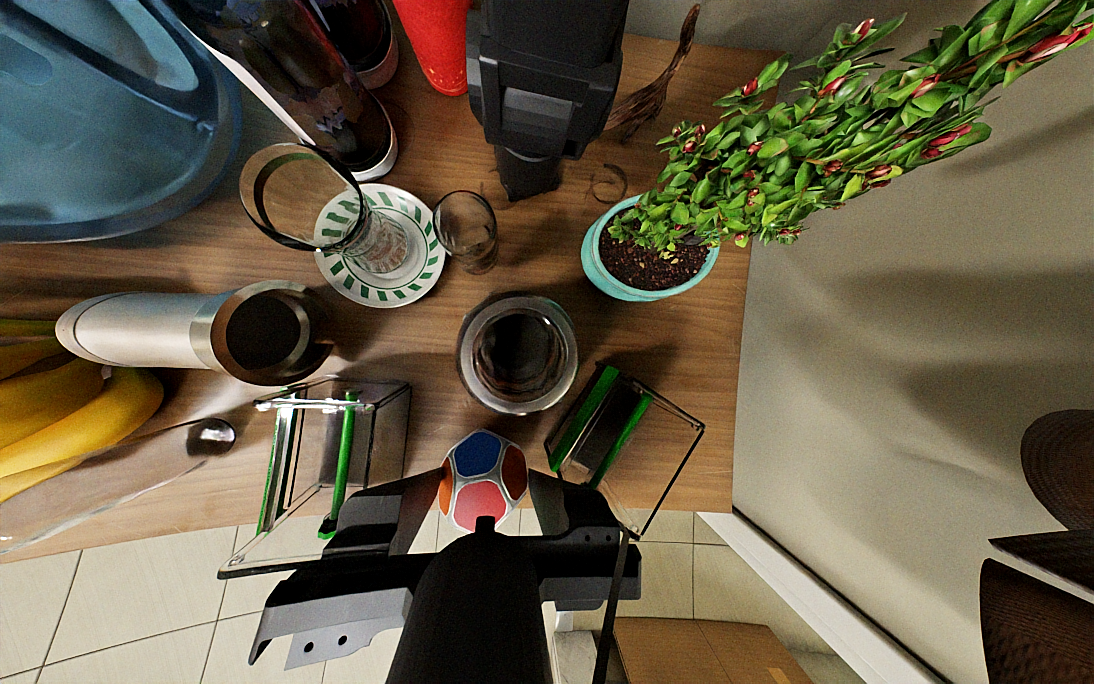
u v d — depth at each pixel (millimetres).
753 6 252
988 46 76
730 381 275
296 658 112
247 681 928
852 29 250
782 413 259
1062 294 159
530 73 106
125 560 884
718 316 272
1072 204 160
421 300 239
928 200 194
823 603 227
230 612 916
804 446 242
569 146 172
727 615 1111
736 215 115
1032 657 119
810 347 241
